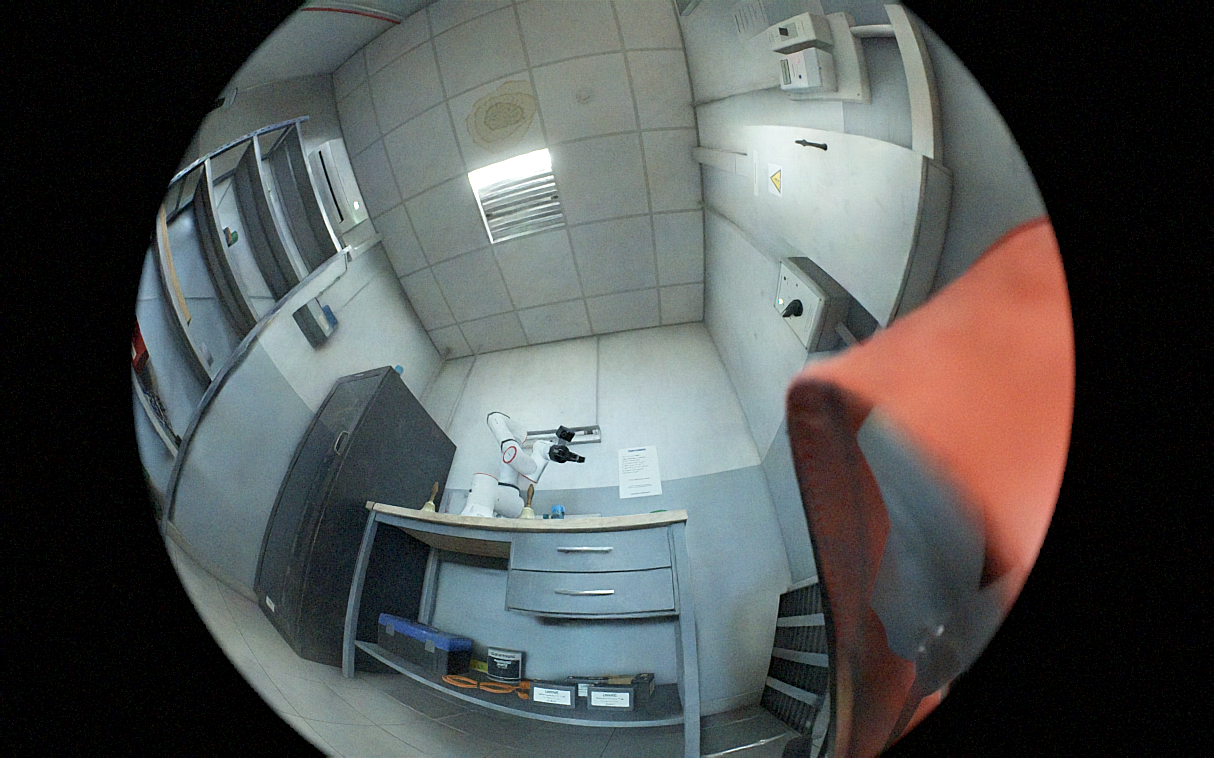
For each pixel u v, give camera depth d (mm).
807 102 471
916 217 241
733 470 1493
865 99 254
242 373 680
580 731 527
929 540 111
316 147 928
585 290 2304
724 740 327
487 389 2346
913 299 344
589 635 993
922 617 74
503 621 1064
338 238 1388
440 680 508
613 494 1536
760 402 1455
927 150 170
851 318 641
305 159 689
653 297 2348
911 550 132
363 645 509
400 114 1188
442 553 1306
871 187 325
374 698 311
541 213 1934
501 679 691
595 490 1571
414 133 1325
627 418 1901
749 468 1476
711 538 1251
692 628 572
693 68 1078
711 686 697
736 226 1305
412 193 1644
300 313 1120
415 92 1097
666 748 355
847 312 649
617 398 2040
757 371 1457
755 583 1025
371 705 253
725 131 1097
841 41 175
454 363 2719
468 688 516
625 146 1551
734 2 386
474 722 453
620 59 1116
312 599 483
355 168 1378
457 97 1206
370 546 861
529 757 285
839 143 355
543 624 1050
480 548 1160
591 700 522
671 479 1538
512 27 882
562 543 834
